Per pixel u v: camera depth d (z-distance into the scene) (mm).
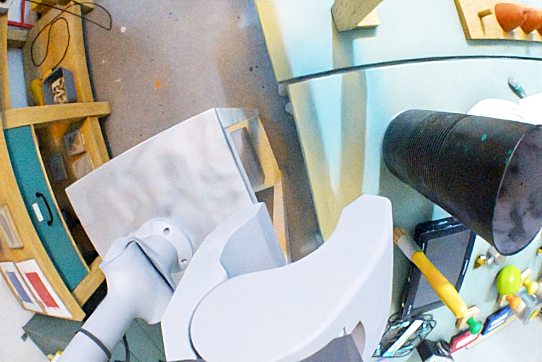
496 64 254
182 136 332
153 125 1136
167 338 71
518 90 256
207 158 342
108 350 173
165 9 956
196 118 325
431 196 201
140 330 878
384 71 271
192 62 1048
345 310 70
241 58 1048
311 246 1333
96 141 975
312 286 79
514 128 107
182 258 371
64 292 560
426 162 193
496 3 240
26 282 552
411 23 286
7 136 453
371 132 294
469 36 273
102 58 1015
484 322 432
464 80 267
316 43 302
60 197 1035
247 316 75
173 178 351
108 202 364
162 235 356
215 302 84
